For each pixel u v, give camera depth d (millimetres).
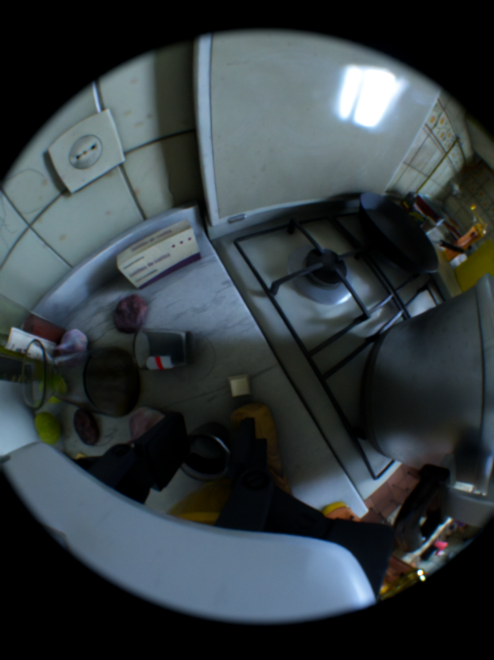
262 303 254
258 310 250
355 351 233
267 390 199
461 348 72
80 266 155
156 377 187
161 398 180
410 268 255
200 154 127
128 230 180
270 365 209
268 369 207
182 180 168
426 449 80
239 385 181
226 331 215
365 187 292
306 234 265
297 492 160
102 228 150
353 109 94
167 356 157
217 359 204
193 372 195
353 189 289
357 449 191
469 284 291
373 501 788
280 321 249
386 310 282
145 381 183
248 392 182
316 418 213
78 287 172
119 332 195
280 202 258
